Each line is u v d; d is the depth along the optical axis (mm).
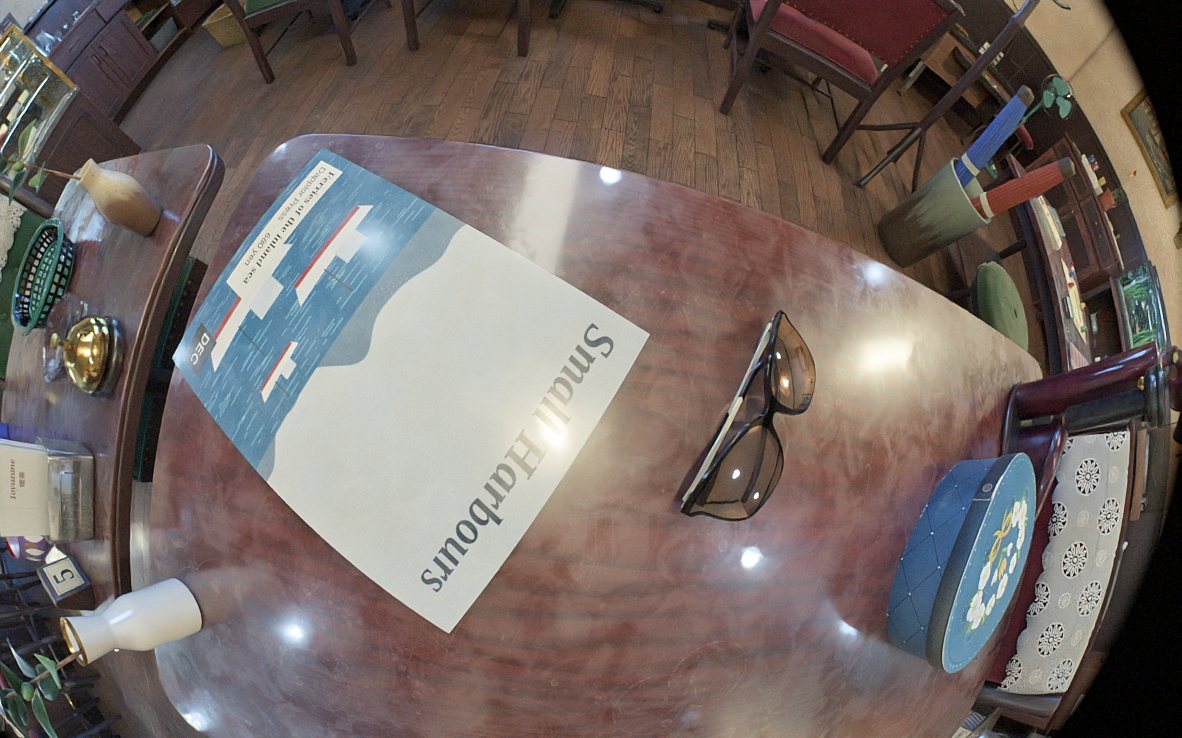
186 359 212
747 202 978
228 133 1116
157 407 518
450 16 1241
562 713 159
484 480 194
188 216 264
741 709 151
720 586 180
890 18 450
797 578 177
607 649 172
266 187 256
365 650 171
